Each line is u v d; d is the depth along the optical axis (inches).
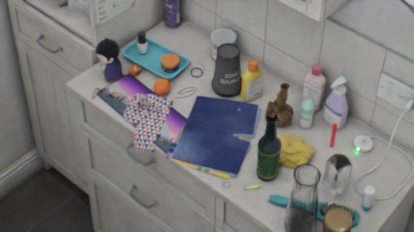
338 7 73.20
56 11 90.21
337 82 78.42
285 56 86.22
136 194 89.18
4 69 99.74
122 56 88.86
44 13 98.62
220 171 75.33
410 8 63.26
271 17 84.56
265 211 72.12
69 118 99.41
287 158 76.68
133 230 94.80
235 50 82.83
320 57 82.47
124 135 83.88
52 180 113.32
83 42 87.07
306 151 77.56
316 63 83.38
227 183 74.52
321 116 83.49
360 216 72.62
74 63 90.81
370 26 75.92
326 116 82.14
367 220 72.30
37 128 107.26
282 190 74.41
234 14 88.58
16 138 107.72
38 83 100.34
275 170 74.38
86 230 106.57
